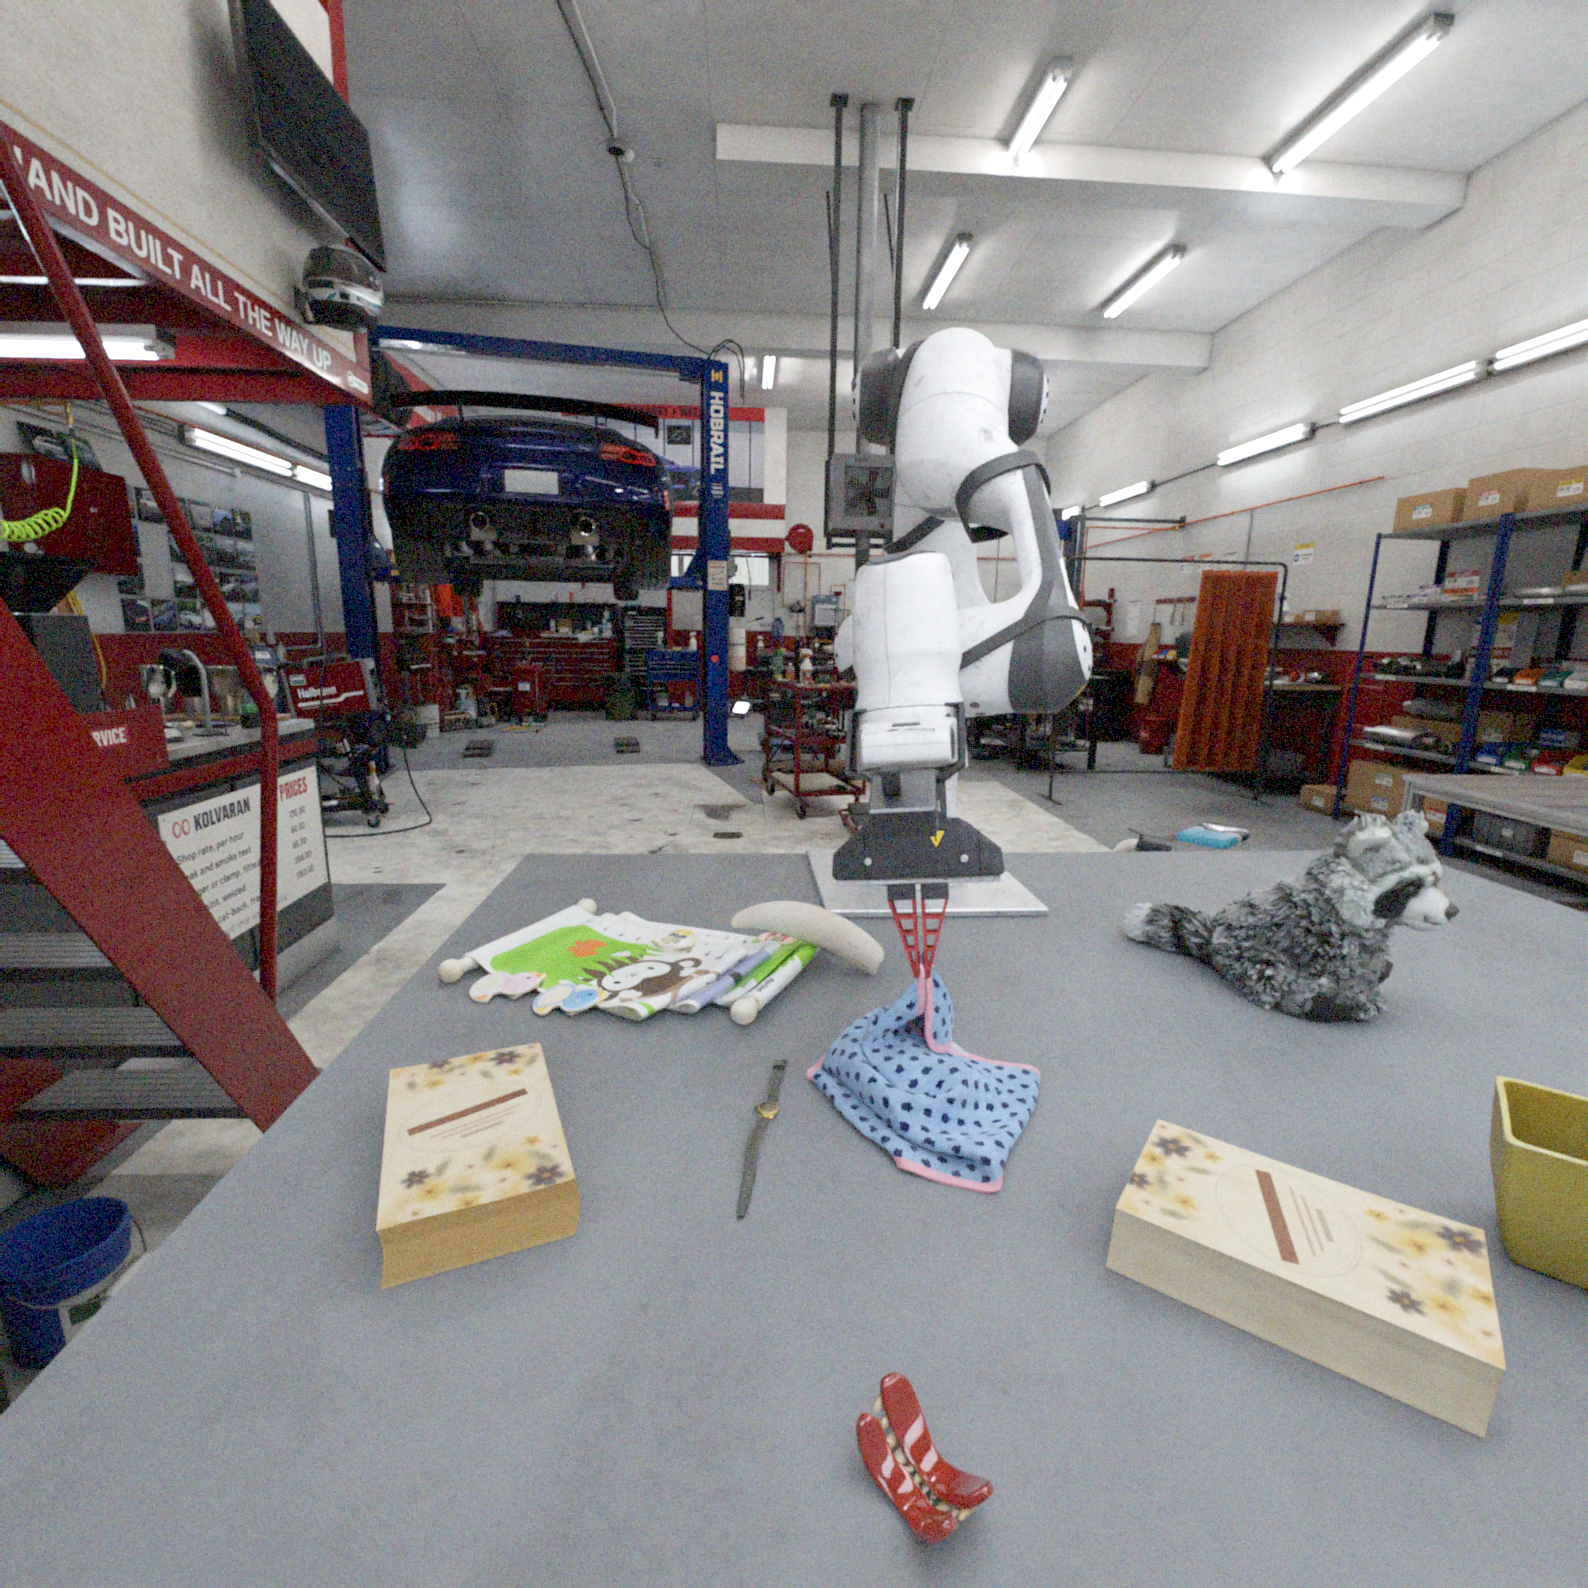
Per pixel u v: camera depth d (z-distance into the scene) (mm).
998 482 706
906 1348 410
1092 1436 365
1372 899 728
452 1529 322
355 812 5300
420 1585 302
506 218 5830
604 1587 303
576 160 5089
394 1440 358
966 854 611
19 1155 1669
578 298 7253
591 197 5532
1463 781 2953
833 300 4666
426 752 7857
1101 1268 464
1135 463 9387
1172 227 5794
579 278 6834
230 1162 1835
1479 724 4775
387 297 7247
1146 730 8467
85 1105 1678
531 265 6595
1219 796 6309
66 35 1999
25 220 1069
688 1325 422
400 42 4049
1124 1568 312
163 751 2127
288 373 3608
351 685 4765
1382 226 5691
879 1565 312
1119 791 6446
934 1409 377
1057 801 5989
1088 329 7727
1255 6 3717
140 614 4919
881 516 4682
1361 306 5907
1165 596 8721
